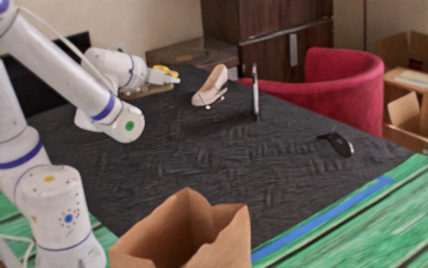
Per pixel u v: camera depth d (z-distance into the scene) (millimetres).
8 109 1551
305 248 1665
